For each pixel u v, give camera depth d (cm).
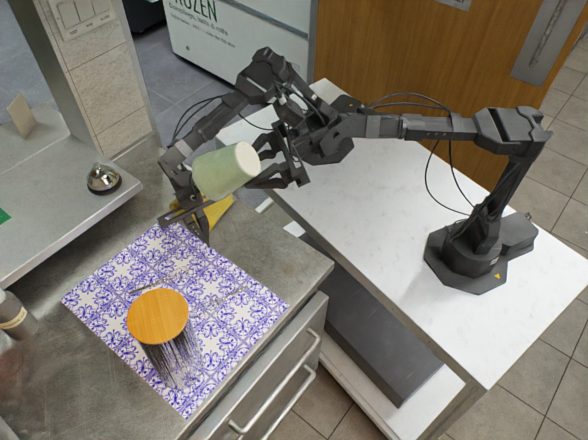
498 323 109.6
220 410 112.9
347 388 172.2
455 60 170.4
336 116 136.2
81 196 120.3
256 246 122.7
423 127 83.8
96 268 117.5
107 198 120.0
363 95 206.9
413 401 168.7
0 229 113.3
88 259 119.1
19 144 131.5
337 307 179.9
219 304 110.7
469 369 102.6
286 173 82.1
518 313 111.3
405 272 117.6
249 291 114.2
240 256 120.7
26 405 97.0
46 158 128.4
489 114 87.2
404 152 144.7
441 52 171.8
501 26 153.5
